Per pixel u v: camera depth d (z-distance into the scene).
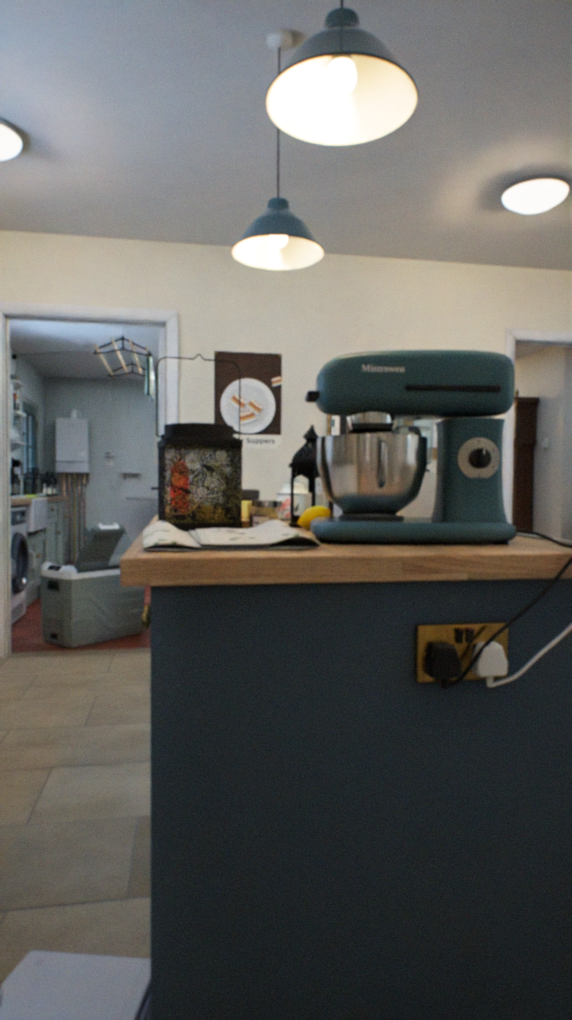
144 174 3.035
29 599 5.502
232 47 2.156
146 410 8.842
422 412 1.153
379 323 4.112
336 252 4.017
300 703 0.935
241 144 2.764
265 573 0.900
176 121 2.594
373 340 4.109
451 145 2.760
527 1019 1.014
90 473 8.741
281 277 3.995
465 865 0.988
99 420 8.739
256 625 0.920
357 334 4.090
